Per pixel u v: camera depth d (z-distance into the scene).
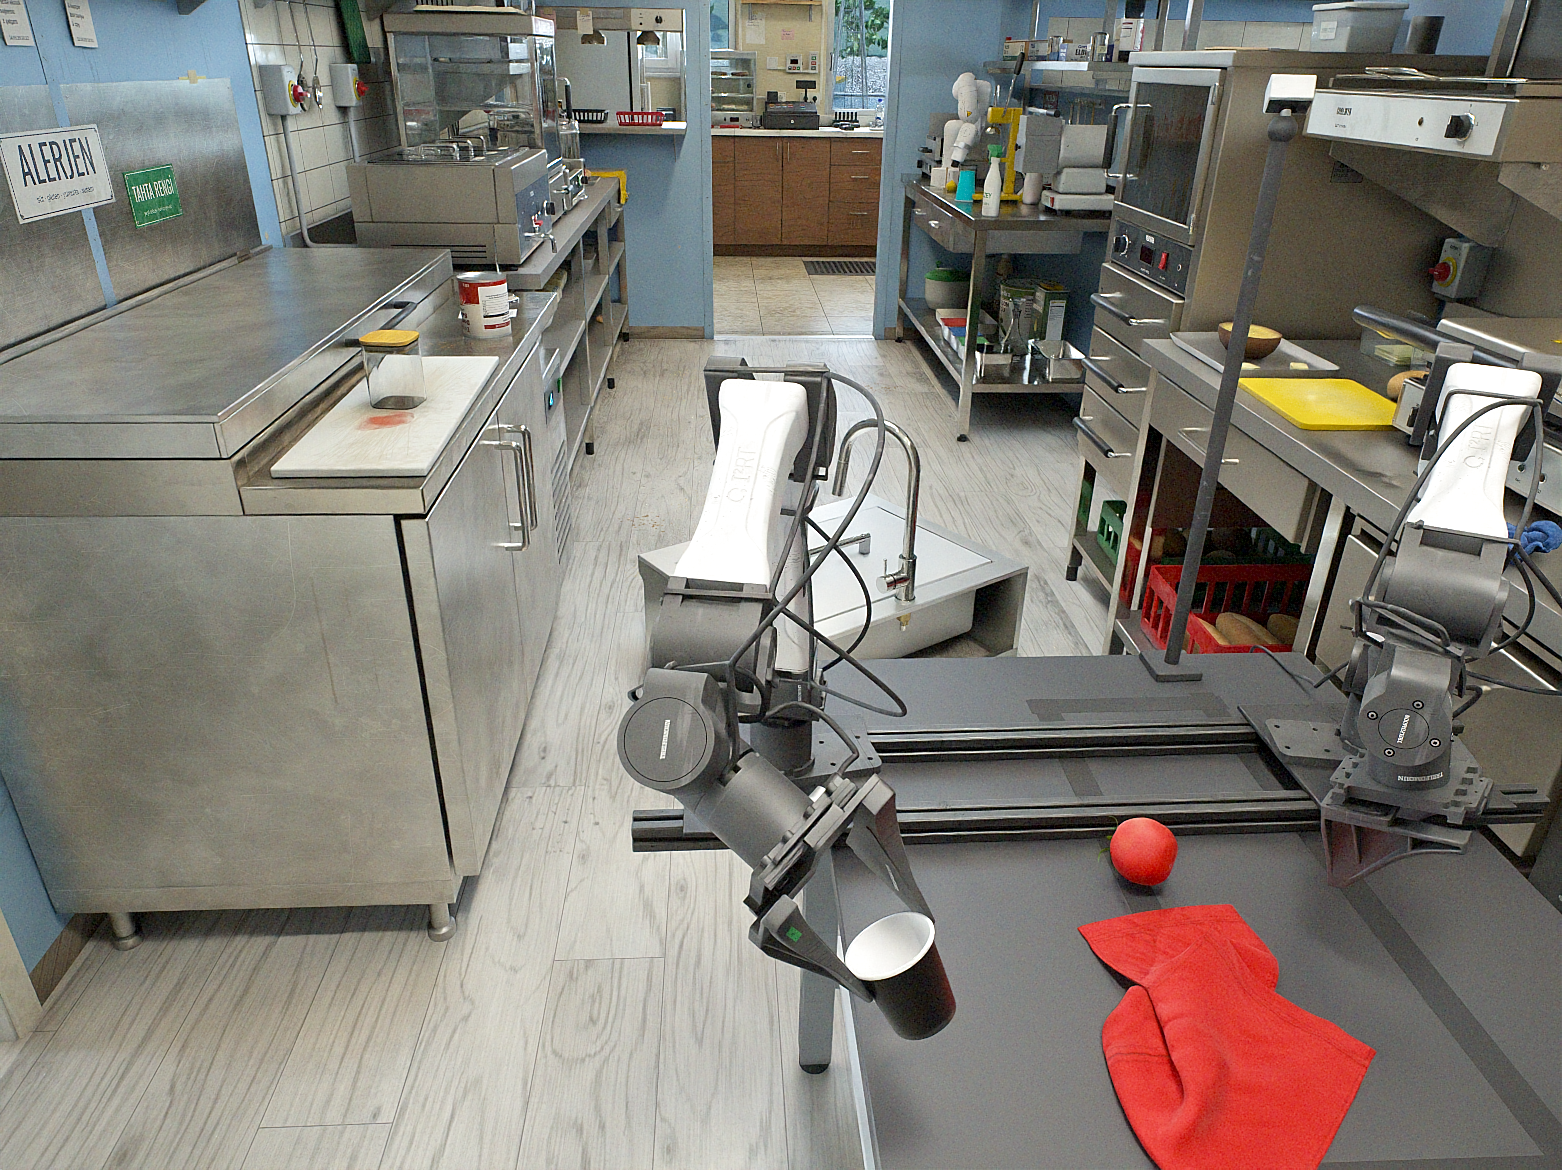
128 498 1.431
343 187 3.132
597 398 4.835
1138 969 0.899
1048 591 3.142
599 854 2.073
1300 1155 0.749
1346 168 2.201
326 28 3.009
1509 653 1.253
